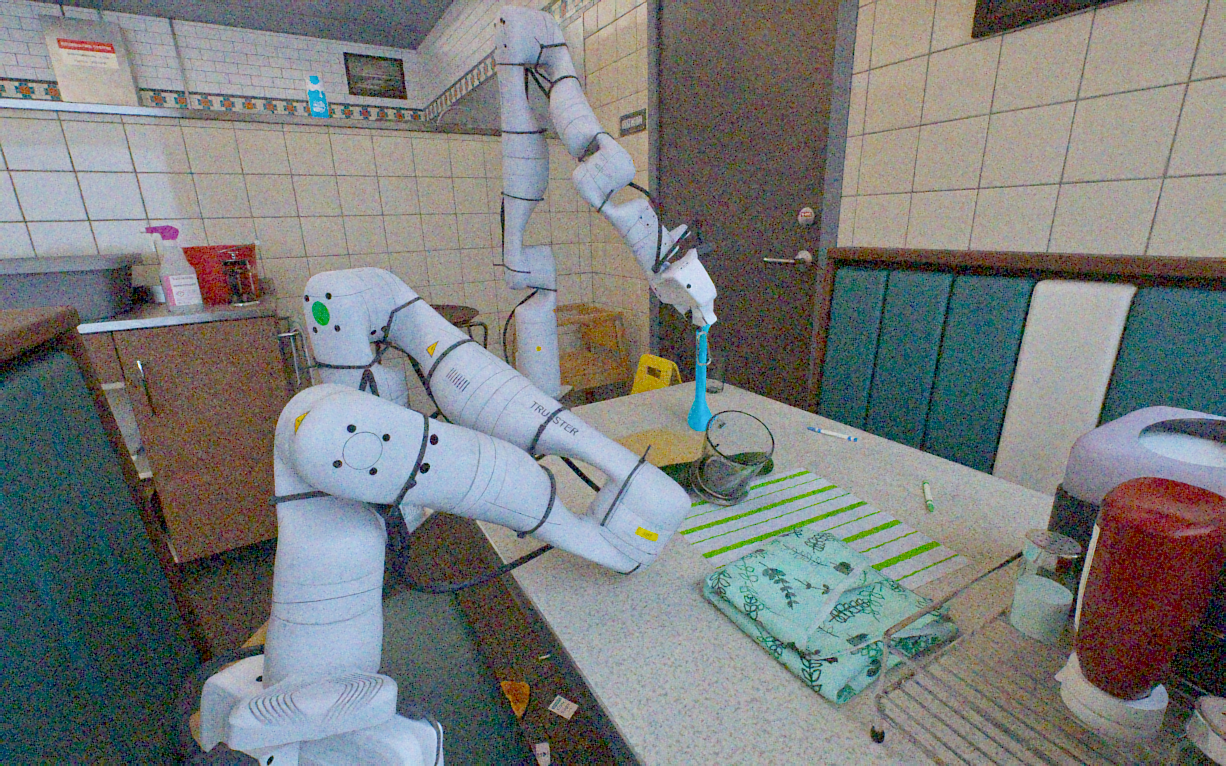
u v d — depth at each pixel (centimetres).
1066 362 104.5
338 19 421.3
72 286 150.2
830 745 40.5
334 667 35.3
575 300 281.4
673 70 203.7
